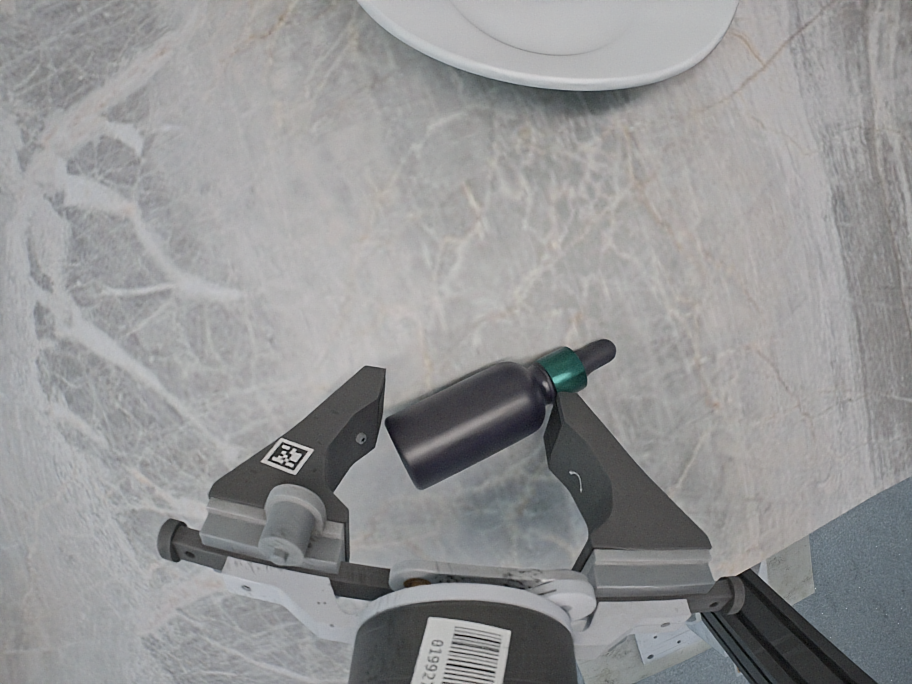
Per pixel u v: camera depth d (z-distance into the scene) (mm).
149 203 210
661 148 210
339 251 213
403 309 215
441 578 106
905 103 208
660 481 223
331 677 232
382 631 94
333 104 207
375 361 217
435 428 181
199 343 216
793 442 223
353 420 168
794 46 205
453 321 216
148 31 201
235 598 227
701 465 223
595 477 164
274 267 213
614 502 146
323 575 119
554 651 91
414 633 90
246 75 205
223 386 217
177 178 209
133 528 223
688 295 216
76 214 209
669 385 219
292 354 216
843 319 218
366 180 210
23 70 202
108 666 232
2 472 221
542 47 193
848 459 225
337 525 126
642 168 211
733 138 210
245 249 212
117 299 213
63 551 225
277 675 232
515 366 195
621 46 181
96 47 201
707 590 124
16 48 201
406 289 215
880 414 223
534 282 215
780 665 305
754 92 207
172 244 212
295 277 214
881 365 220
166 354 216
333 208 211
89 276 212
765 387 220
